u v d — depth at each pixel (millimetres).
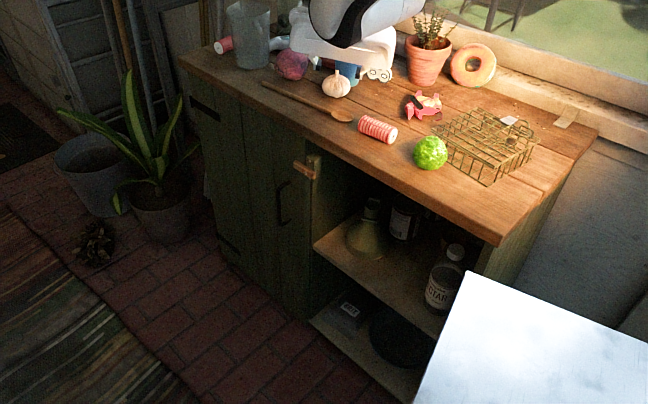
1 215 1794
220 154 1203
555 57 916
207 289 1548
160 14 1925
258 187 1139
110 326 1425
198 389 1286
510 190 729
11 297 1507
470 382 470
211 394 1278
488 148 816
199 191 1934
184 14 1789
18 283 1550
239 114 1033
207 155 1264
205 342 1397
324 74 1027
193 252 1672
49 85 2066
